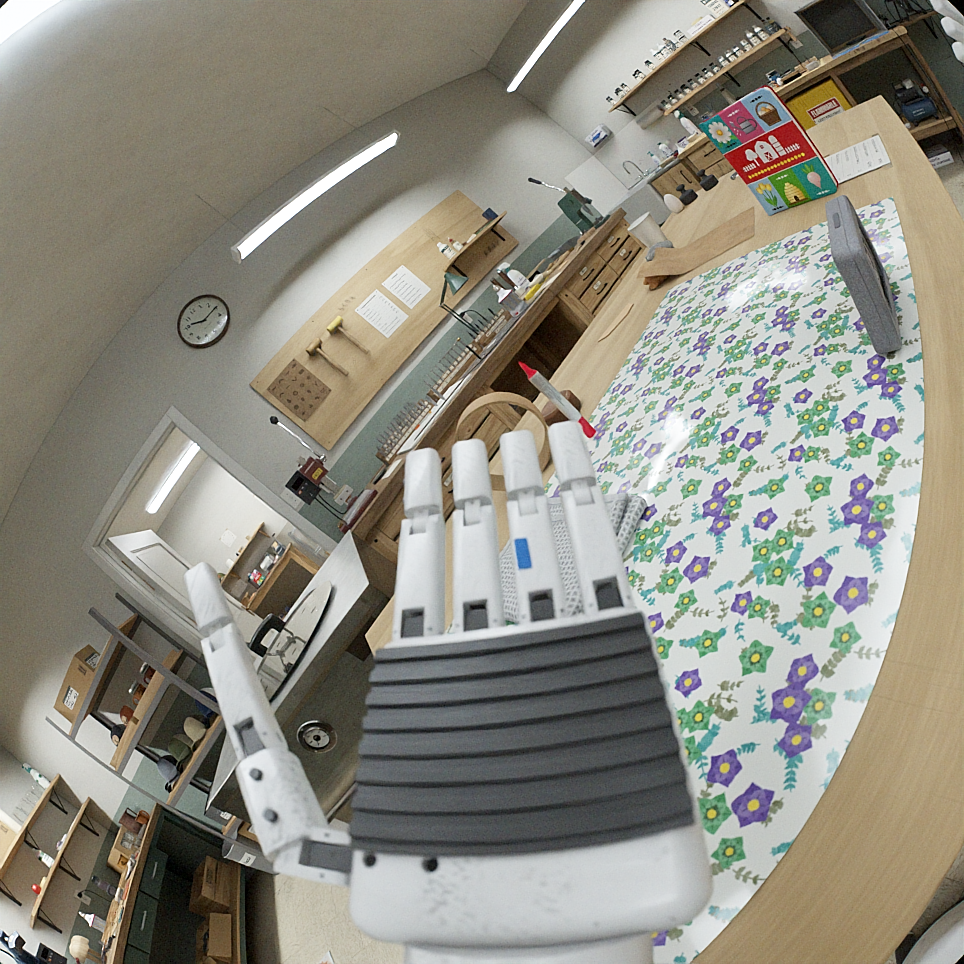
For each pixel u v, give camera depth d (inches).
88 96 21.53
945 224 7.53
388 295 97.58
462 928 2.06
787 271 16.42
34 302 40.50
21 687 57.45
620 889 2.10
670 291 27.69
